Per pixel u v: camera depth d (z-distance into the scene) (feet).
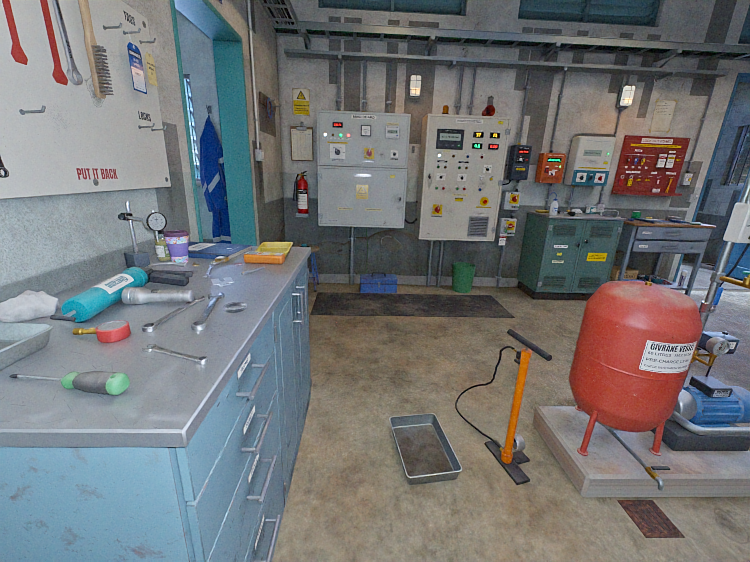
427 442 5.414
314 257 12.317
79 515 1.720
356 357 7.838
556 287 11.721
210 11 6.114
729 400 4.820
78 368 1.964
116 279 2.901
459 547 3.909
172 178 4.979
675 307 3.990
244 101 7.892
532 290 12.106
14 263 2.736
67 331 2.388
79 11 3.232
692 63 11.176
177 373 1.951
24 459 1.605
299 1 10.294
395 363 7.650
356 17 10.467
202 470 1.846
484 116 10.469
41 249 2.965
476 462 5.079
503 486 4.701
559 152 11.876
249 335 2.432
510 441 4.929
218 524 2.079
